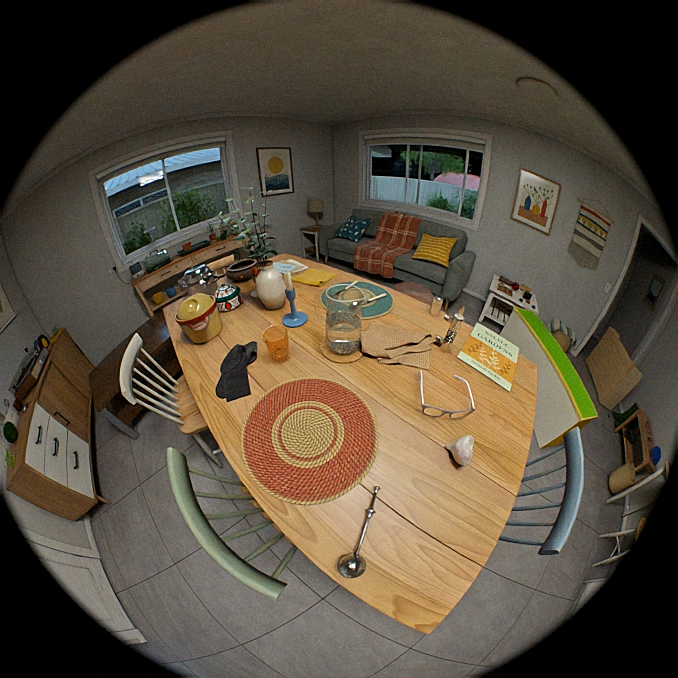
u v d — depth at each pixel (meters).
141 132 0.644
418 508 0.301
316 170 2.478
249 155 1.711
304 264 1.141
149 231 1.401
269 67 0.482
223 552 0.217
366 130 1.845
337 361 0.578
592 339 1.700
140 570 0.368
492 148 1.062
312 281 0.927
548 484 0.683
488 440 0.380
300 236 3.051
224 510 0.809
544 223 1.160
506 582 0.339
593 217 0.601
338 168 2.585
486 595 0.329
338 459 0.383
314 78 0.734
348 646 0.255
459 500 0.297
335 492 0.334
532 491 0.339
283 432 0.429
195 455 1.026
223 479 0.469
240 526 0.757
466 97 0.623
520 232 1.459
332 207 3.144
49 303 0.730
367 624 0.363
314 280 0.928
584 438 0.783
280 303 0.778
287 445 0.408
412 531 0.269
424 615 0.130
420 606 0.148
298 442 0.413
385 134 1.751
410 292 1.765
